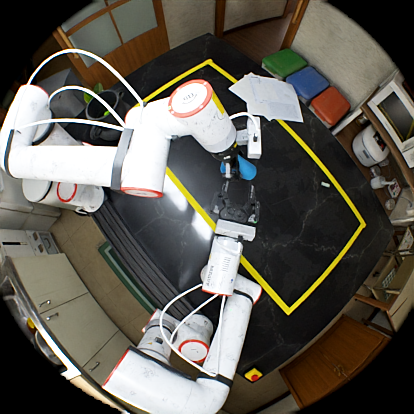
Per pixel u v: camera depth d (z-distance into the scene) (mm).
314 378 1028
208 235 909
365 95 1103
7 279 773
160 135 345
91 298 1432
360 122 1223
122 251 852
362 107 843
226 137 377
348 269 884
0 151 270
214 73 1048
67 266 1433
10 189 988
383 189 1185
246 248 902
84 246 1635
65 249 1623
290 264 891
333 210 933
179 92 311
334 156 979
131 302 1568
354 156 1230
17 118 288
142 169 325
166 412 194
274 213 927
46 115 388
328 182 955
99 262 1617
